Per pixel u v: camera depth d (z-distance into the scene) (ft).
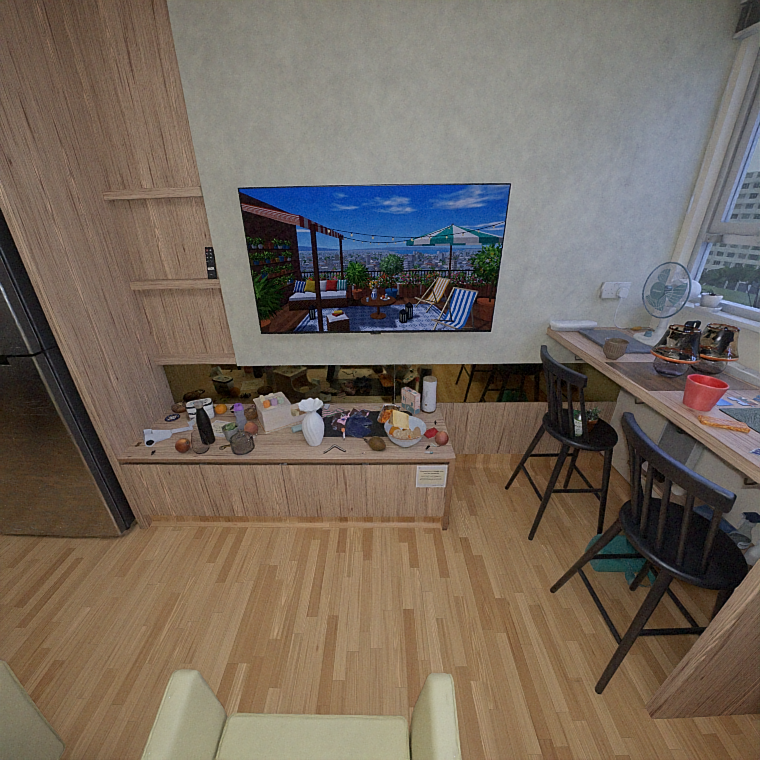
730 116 4.771
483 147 5.150
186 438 5.882
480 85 4.812
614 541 5.395
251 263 5.739
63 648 4.587
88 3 4.541
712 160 5.023
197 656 4.530
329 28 4.549
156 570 5.691
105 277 5.509
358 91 4.861
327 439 6.171
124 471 5.866
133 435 6.141
